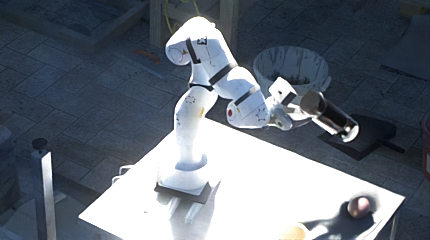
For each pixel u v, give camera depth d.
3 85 4.665
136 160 4.270
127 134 4.399
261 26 5.039
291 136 4.392
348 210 3.063
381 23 5.062
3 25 5.040
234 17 4.580
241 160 3.285
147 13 5.090
